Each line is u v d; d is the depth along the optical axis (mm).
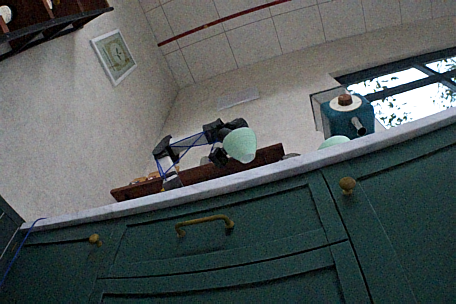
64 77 1249
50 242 641
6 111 828
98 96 1547
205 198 590
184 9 2728
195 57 3073
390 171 448
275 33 2881
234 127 983
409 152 455
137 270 467
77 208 1115
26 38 837
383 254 320
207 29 2870
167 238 526
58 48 1230
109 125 1596
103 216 645
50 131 1072
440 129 460
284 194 516
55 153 1073
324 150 539
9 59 870
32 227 716
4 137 797
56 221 689
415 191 385
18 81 916
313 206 462
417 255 296
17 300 472
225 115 2163
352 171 485
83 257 554
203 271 427
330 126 925
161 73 2822
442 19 2438
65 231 662
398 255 312
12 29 826
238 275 392
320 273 348
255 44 2969
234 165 1206
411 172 421
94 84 1529
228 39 2940
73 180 1147
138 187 1303
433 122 463
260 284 371
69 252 586
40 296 472
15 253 648
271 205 504
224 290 383
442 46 1886
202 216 548
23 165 867
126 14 2251
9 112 844
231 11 2742
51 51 1168
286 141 1557
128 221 608
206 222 529
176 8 2719
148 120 2194
